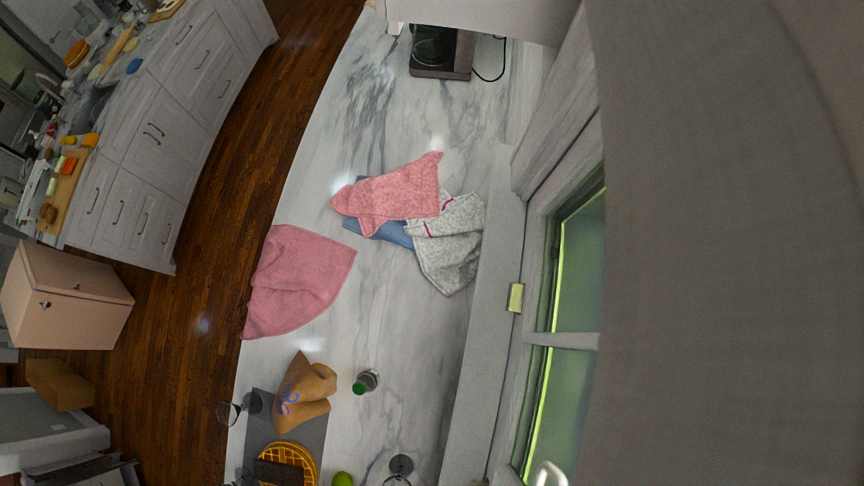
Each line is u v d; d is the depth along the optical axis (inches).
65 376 54.48
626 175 4.98
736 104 2.25
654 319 3.26
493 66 38.80
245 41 70.74
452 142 35.74
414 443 28.37
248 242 70.12
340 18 88.44
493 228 25.51
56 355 60.92
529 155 21.20
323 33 86.59
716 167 2.53
